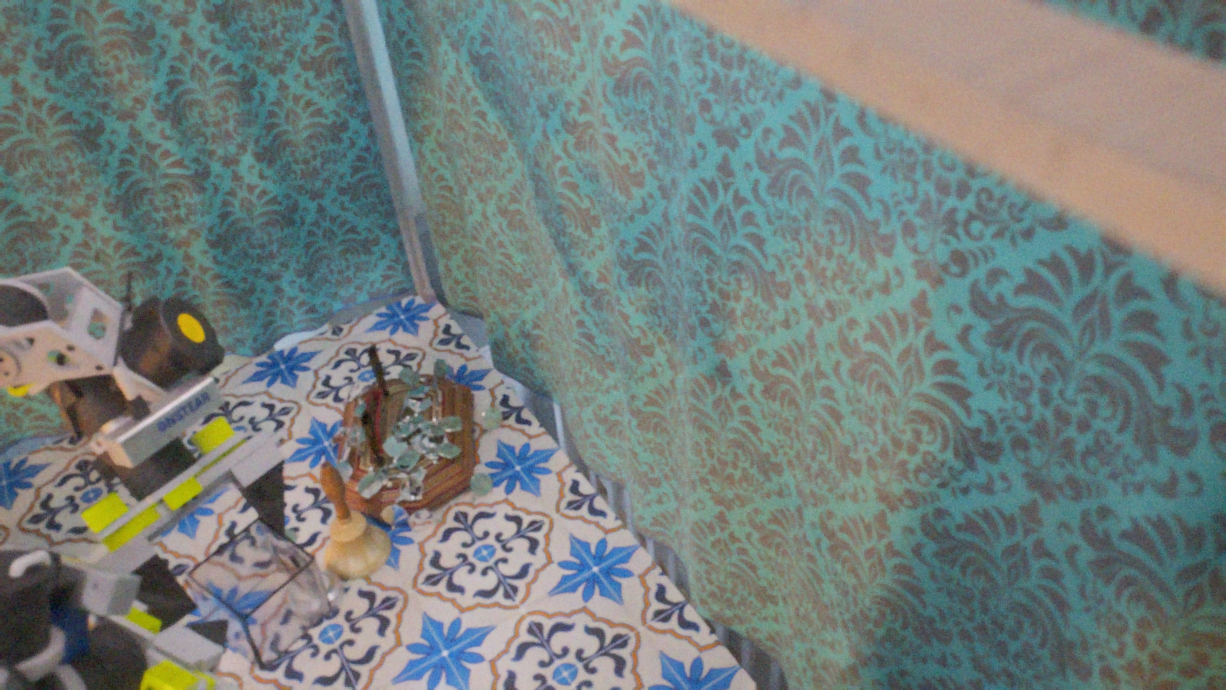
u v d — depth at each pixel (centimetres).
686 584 158.7
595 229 100.8
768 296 75.1
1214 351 43.1
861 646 81.5
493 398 140.6
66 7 115.5
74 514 129.8
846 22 20.0
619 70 80.7
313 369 148.4
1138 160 15.5
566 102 93.0
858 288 64.2
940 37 19.0
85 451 138.6
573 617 112.2
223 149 133.5
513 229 121.3
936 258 56.1
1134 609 53.0
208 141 131.9
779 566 94.7
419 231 217.9
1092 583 56.0
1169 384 46.1
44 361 75.0
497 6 98.3
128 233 131.6
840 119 59.1
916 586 72.2
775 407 81.7
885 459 68.2
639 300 95.8
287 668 110.0
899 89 19.3
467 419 133.4
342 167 144.4
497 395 141.1
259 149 135.3
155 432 75.8
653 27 75.1
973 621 68.9
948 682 75.0
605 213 96.8
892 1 20.5
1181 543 48.4
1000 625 66.3
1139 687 55.1
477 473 126.5
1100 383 50.3
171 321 78.6
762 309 76.6
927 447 64.0
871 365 66.1
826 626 87.2
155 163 130.1
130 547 80.1
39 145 120.8
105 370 76.7
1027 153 17.3
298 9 129.0
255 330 149.1
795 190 66.8
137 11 118.5
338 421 135.4
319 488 130.0
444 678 107.6
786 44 21.7
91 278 133.1
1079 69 17.6
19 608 56.8
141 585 80.7
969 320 56.3
